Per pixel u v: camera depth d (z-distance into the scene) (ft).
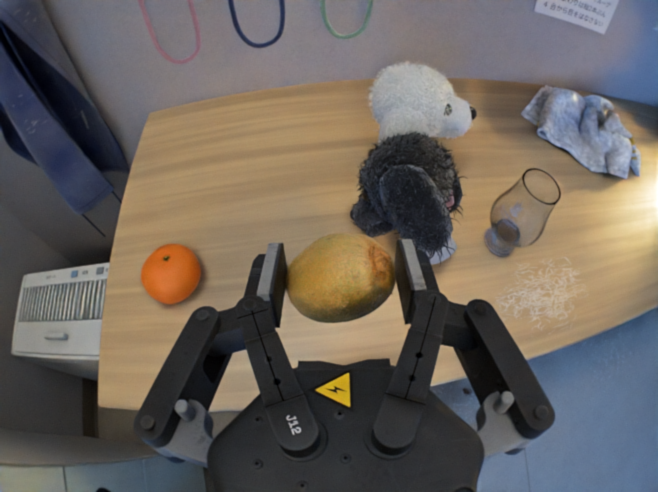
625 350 3.082
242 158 1.500
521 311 1.116
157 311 1.155
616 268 1.176
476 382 0.372
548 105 1.537
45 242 2.675
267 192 1.399
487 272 1.199
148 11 1.188
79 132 1.694
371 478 0.245
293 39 1.513
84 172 1.558
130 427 2.916
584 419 2.762
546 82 1.826
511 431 0.280
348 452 0.267
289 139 1.548
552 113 1.503
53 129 1.259
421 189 0.918
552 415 0.263
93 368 2.005
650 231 1.264
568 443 2.658
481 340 0.358
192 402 0.329
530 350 1.044
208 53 1.495
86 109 1.572
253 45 1.344
